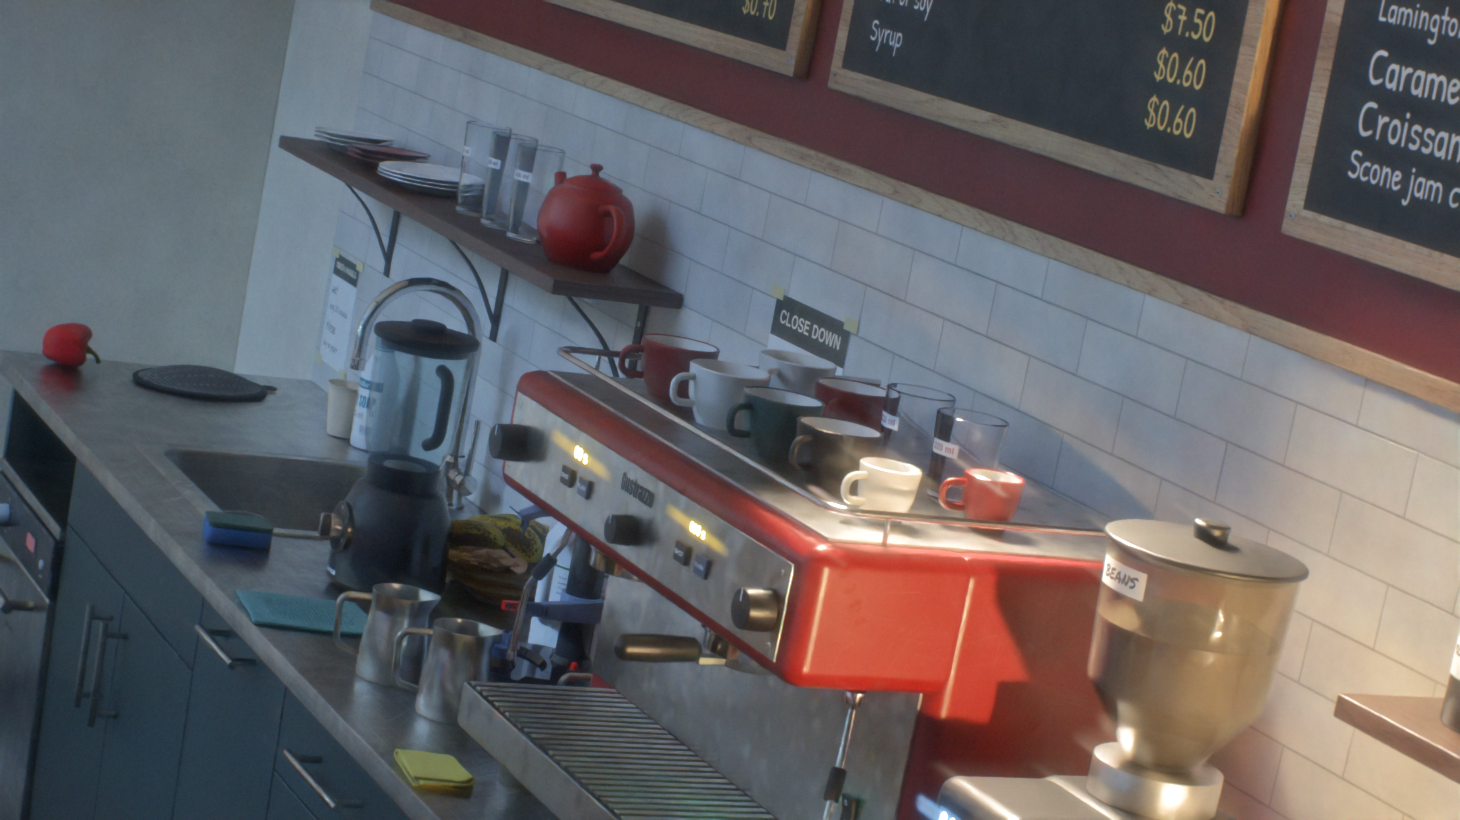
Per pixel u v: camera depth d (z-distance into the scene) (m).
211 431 4.984
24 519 5.111
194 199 5.936
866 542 2.822
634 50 4.429
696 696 3.294
